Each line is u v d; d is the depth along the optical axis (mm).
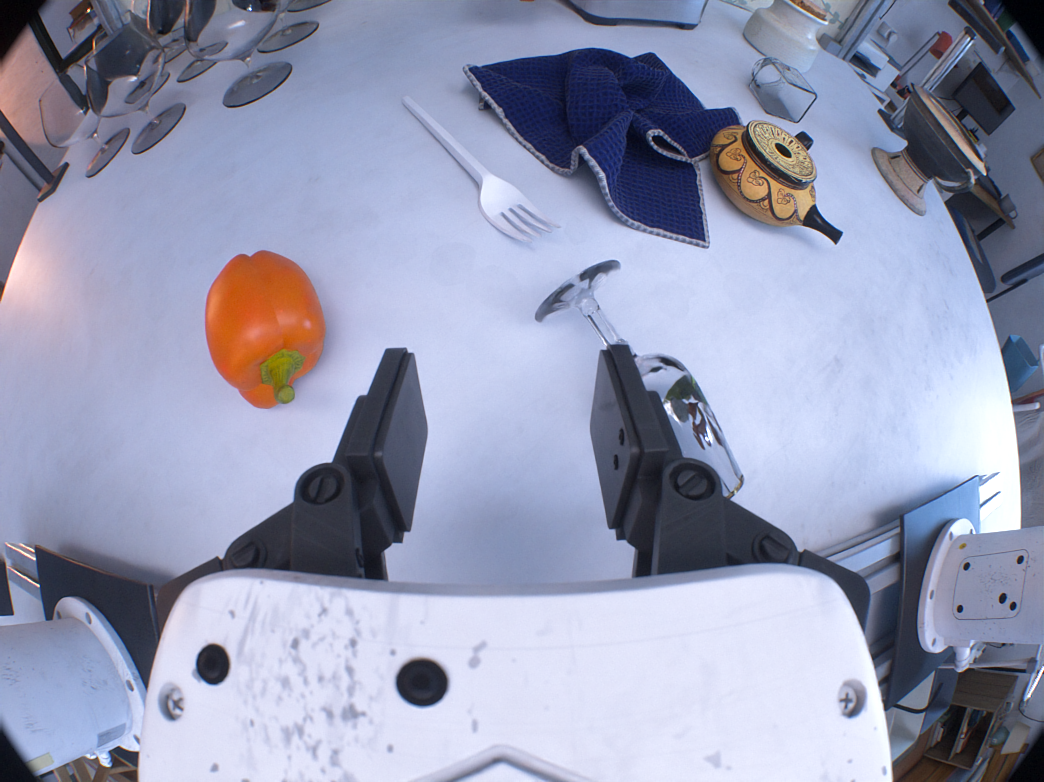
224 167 292
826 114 407
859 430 279
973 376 321
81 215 270
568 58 313
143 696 135
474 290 276
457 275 278
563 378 267
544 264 286
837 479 267
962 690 848
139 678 141
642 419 85
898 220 365
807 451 270
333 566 61
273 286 198
